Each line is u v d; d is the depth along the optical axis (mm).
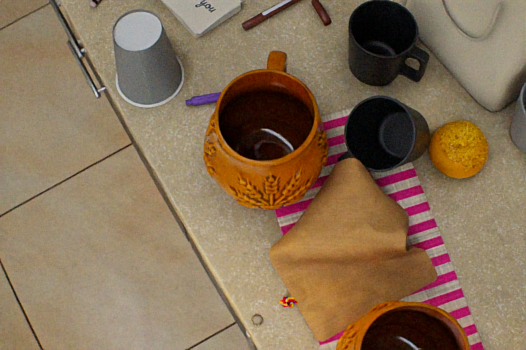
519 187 897
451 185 897
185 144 914
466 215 882
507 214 883
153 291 1755
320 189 852
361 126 868
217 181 829
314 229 812
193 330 1721
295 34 975
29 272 1766
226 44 968
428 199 890
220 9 971
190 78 949
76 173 1867
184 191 891
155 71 877
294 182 791
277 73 786
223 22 981
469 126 890
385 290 844
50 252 1787
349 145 842
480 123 929
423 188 895
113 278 1765
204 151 839
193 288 1759
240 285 849
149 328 1721
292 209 882
